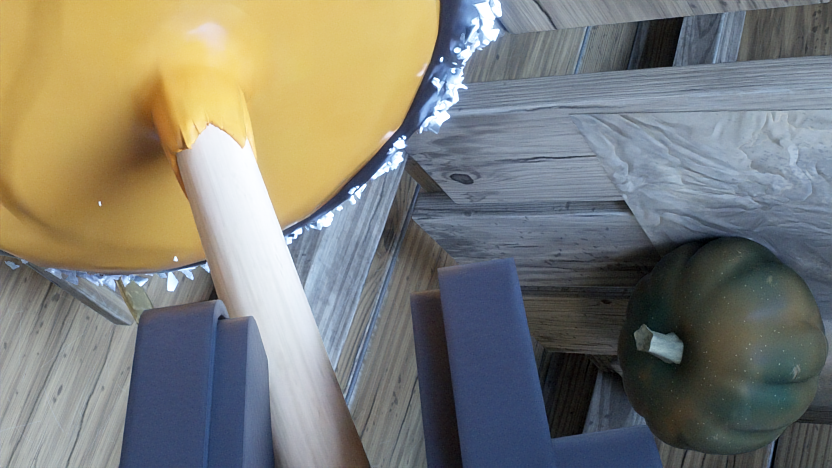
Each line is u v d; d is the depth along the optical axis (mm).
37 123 111
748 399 558
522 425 69
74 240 122
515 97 559
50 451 566
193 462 69
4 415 545
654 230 618
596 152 567
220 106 104
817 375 599
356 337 757
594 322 748
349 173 132
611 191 596
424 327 78
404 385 797
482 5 133
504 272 79
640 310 610
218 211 96
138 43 108
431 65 129
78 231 121
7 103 110
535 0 489
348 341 751
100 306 499
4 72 108
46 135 112
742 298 566
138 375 75
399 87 126
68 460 574
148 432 71
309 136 123
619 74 534
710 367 566
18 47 107
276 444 82
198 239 128
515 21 505
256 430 77
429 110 141
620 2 474
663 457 927
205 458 70
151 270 131
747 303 564
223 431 73
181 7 107
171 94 105
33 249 121
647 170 568
